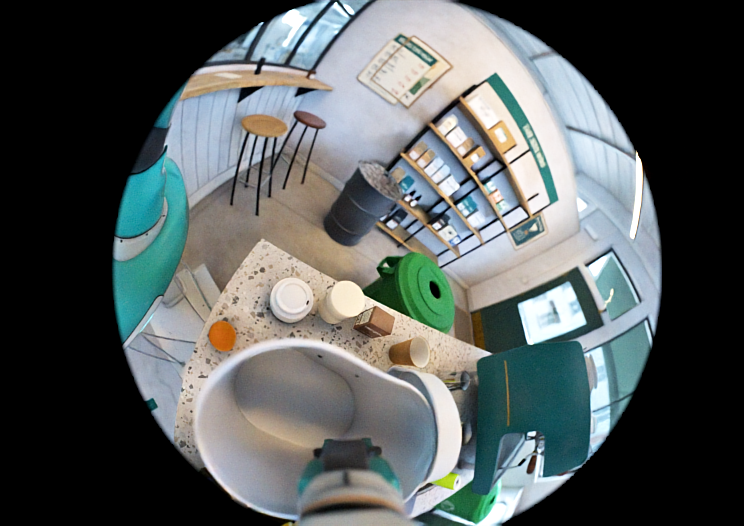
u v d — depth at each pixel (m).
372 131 1.395
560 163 1.104
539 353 0.365
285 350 0.258
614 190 0.930
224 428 0.073
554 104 1.050
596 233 1.342
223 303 0.214
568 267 1.699
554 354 0.321
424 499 0.204
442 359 0.542
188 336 0.413
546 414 0.237
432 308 0.896
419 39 0.561
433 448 0.131
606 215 1.165
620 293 1.019
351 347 0.355
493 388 0.425
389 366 0.395
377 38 0.587
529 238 2.050
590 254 1.396
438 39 0.534
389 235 2.268
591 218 1.454
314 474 0.054
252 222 1.073
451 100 1.030
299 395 0.233
